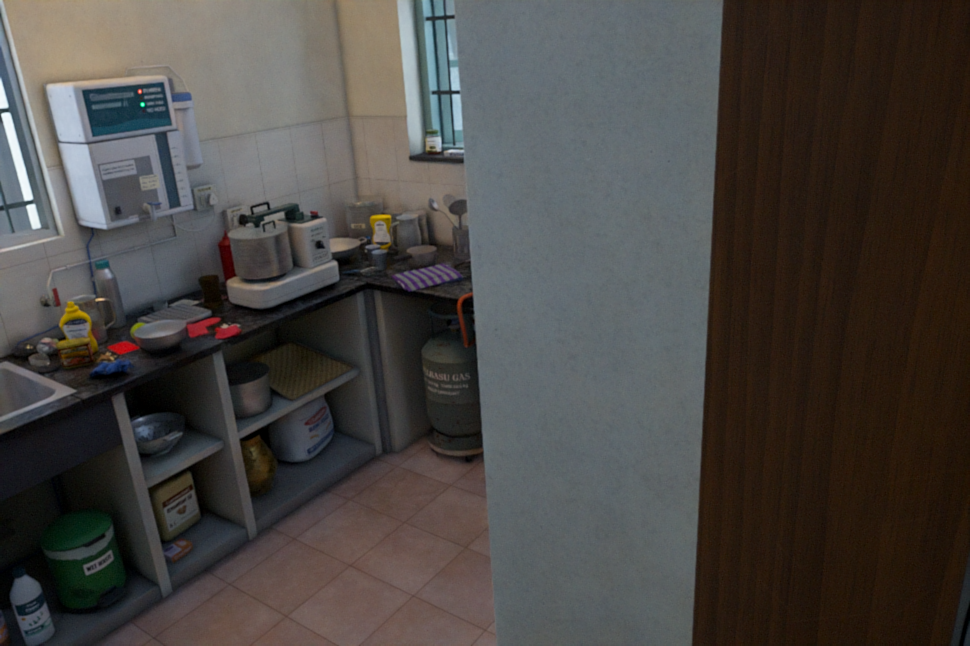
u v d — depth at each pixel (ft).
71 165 8.850
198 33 10.152
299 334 11.703
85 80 9.060
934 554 1.468
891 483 1.473
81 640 8.083
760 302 1.509
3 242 8.723
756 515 1.668
